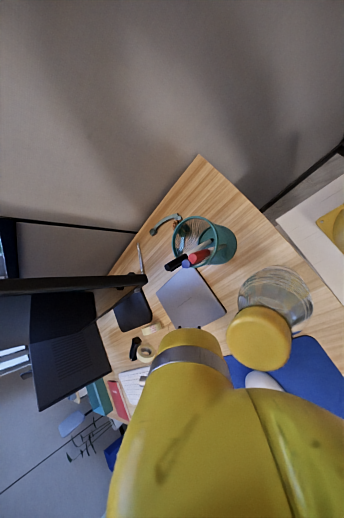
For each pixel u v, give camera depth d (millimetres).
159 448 57
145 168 307
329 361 179
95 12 122
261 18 168
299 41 205
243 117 290
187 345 127
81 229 371
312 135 433
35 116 166
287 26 184
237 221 268
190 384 87
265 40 190
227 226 281
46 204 272
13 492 1325
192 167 326
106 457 1879
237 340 74
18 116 159
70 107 174
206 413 68
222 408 69
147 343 465
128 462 55
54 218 306
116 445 1917
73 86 159
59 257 419
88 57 145
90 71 155
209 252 203
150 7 132
